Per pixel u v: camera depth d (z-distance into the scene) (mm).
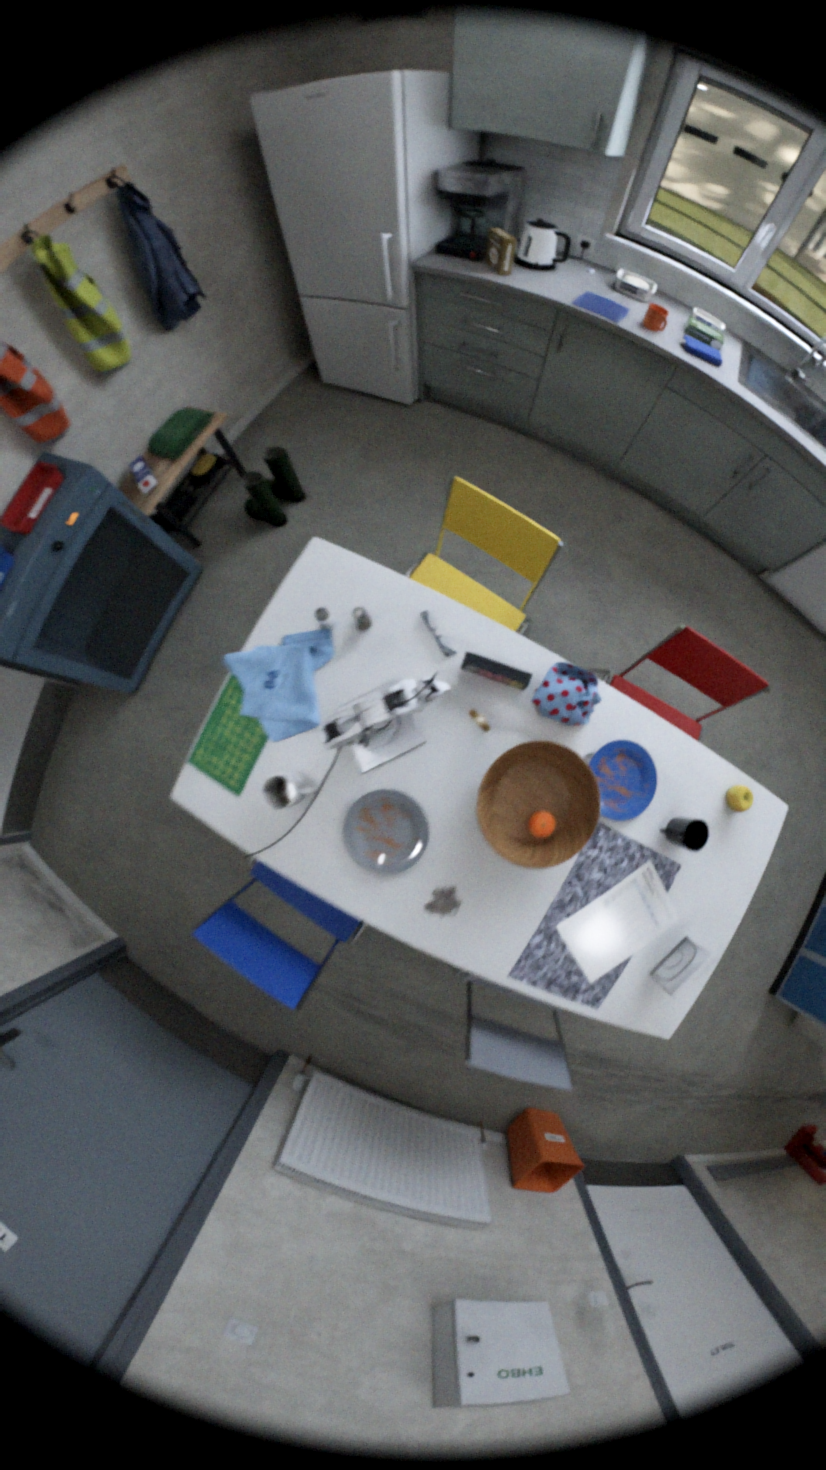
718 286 806
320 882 962
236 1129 992
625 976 950
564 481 1852
